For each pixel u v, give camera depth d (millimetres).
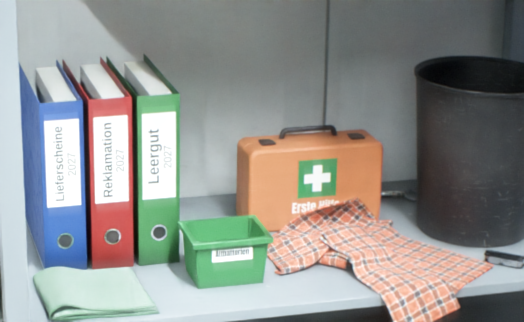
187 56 2610
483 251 2418
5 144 2019
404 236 2492
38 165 2325
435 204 2445
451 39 2690
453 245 2447
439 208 2440
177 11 2569
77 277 2313
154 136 2298
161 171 2327
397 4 2638
